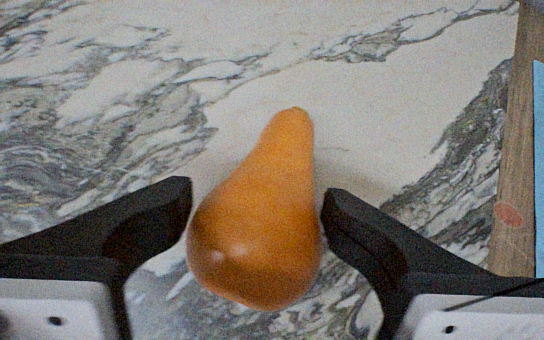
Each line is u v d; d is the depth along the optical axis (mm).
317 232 118
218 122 177
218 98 180
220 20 193
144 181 158
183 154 167
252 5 202
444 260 81
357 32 221
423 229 196
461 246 201
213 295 154
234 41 192
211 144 172
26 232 139
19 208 141
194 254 110
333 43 212
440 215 202
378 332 68
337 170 190
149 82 171
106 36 171
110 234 75
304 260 108
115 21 174
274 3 207
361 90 209
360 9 227
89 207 149
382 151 202
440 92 229
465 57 245
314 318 165
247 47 193
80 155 153
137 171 159
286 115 158
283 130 149
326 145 192
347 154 194
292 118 155
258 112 185
